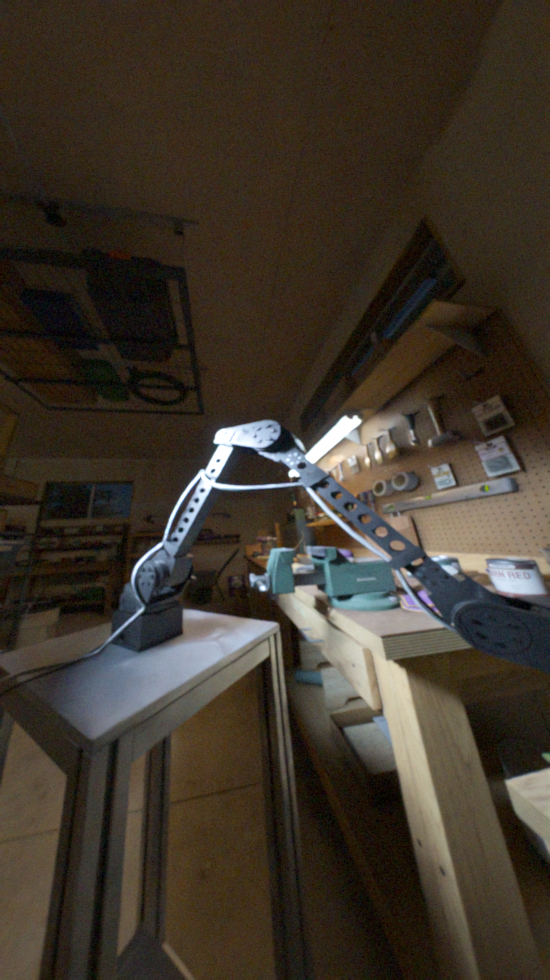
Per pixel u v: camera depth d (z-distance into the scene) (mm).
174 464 4599
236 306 1690
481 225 834
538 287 693
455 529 927
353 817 604
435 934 344
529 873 490
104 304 1142
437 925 340
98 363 1558
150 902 462
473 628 225
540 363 694
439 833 332
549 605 216
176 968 382
